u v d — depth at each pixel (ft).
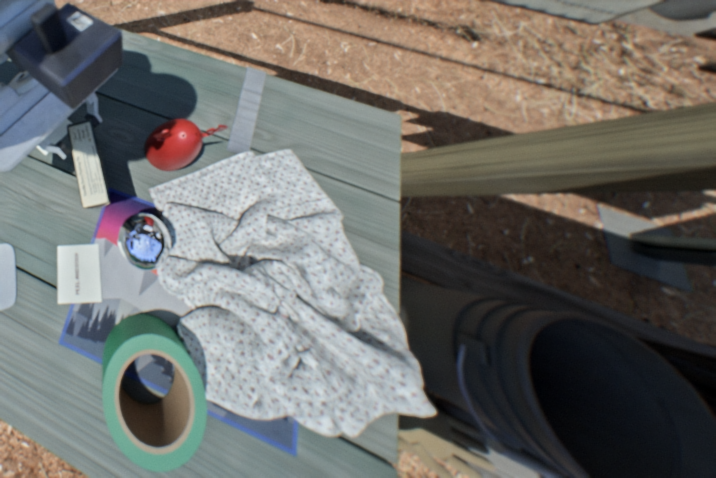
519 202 2.709
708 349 1.633
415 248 1.902
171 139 0.861
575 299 1.753
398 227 0.994
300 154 1.111
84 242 1.022
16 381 0.875
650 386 1.100
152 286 0.956
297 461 0.779
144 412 0.802
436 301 1.452
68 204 1.077
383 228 0.995
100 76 0.363
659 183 0.806
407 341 1.477
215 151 1.131
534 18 3.518
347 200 1.036
